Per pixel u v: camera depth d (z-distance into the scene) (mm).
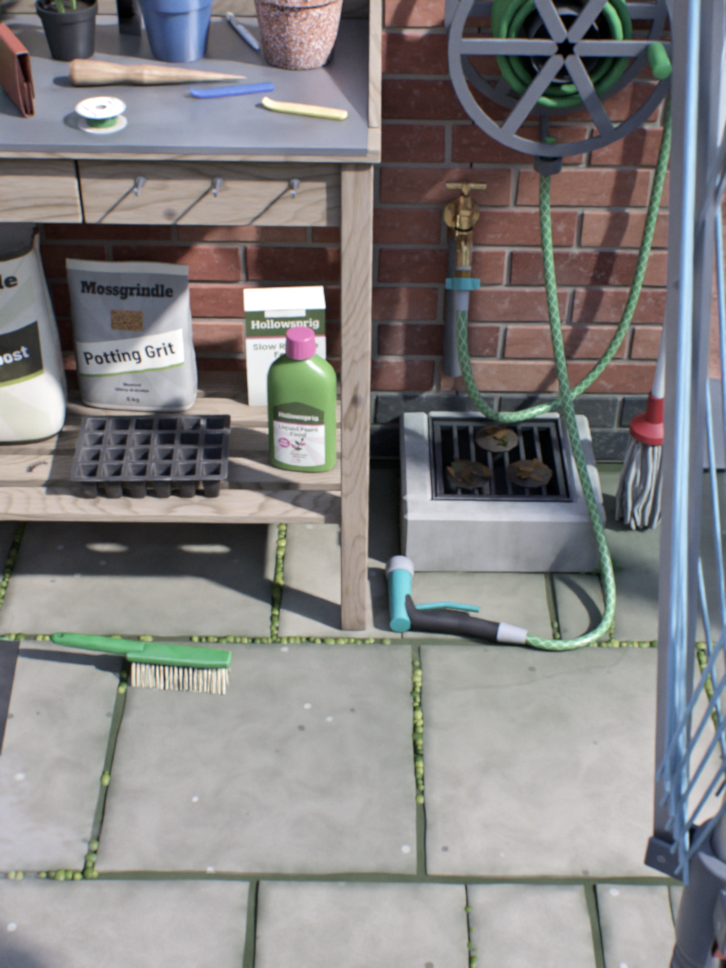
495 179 2393
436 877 2031
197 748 2202
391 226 2447
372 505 2654
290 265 2494
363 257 1965
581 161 2372
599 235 2455
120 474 2292
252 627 2404
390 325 2570
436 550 2489
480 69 2275
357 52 2093
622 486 2562
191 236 2460
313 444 2308
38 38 2117
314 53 2026
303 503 2289
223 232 2456
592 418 2693
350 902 1992
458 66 2078
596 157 2368
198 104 1949
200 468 2274
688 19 774
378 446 2735
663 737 1078
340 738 2220
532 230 2451
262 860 2044
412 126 2337
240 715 2254
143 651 2270
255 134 1881
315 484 2332
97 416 2377
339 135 1882
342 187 1900
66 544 2559
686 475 899
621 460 2758
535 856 2055
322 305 2386
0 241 2306
